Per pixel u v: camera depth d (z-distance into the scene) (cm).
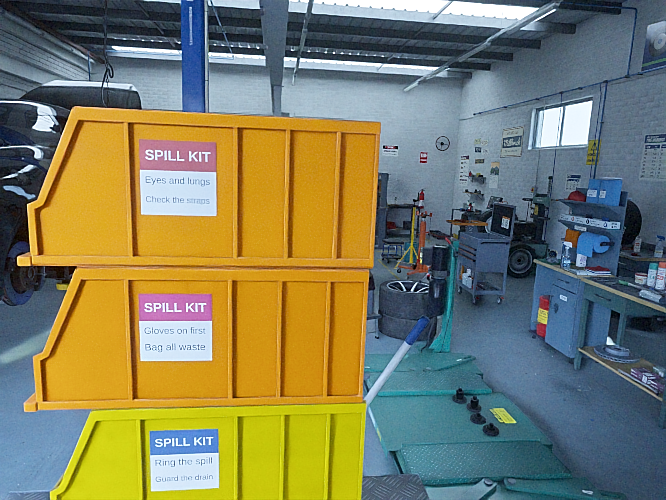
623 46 684.2
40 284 262.4
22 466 279.3
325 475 62.9
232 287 56.9
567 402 382.8
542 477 270.3
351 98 1249.7
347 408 61.6
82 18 867.5
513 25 679.2
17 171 217.8
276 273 56.8
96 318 55.7
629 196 667.9
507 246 640.8
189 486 61.1
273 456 61.9
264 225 56.3
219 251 56.2
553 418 356.9
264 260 56.7
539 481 267.9
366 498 95.5
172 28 911.3
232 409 59.6
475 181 1182.7
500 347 497.3
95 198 53.4
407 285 552.0
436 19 764.5
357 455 63.5
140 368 57.4
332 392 60.8
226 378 58.8
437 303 461.8
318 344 59.4
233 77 1205.6
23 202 218.7
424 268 799.2
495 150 1078.0
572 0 678.5
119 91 529.5
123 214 54.0
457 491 257.0
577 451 315.5
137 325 56.4
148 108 1192.3
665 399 345.0
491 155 1097.2
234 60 1140.4
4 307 566.2
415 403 351.6
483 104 1144.3
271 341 58.6
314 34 924.2
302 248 57.4
